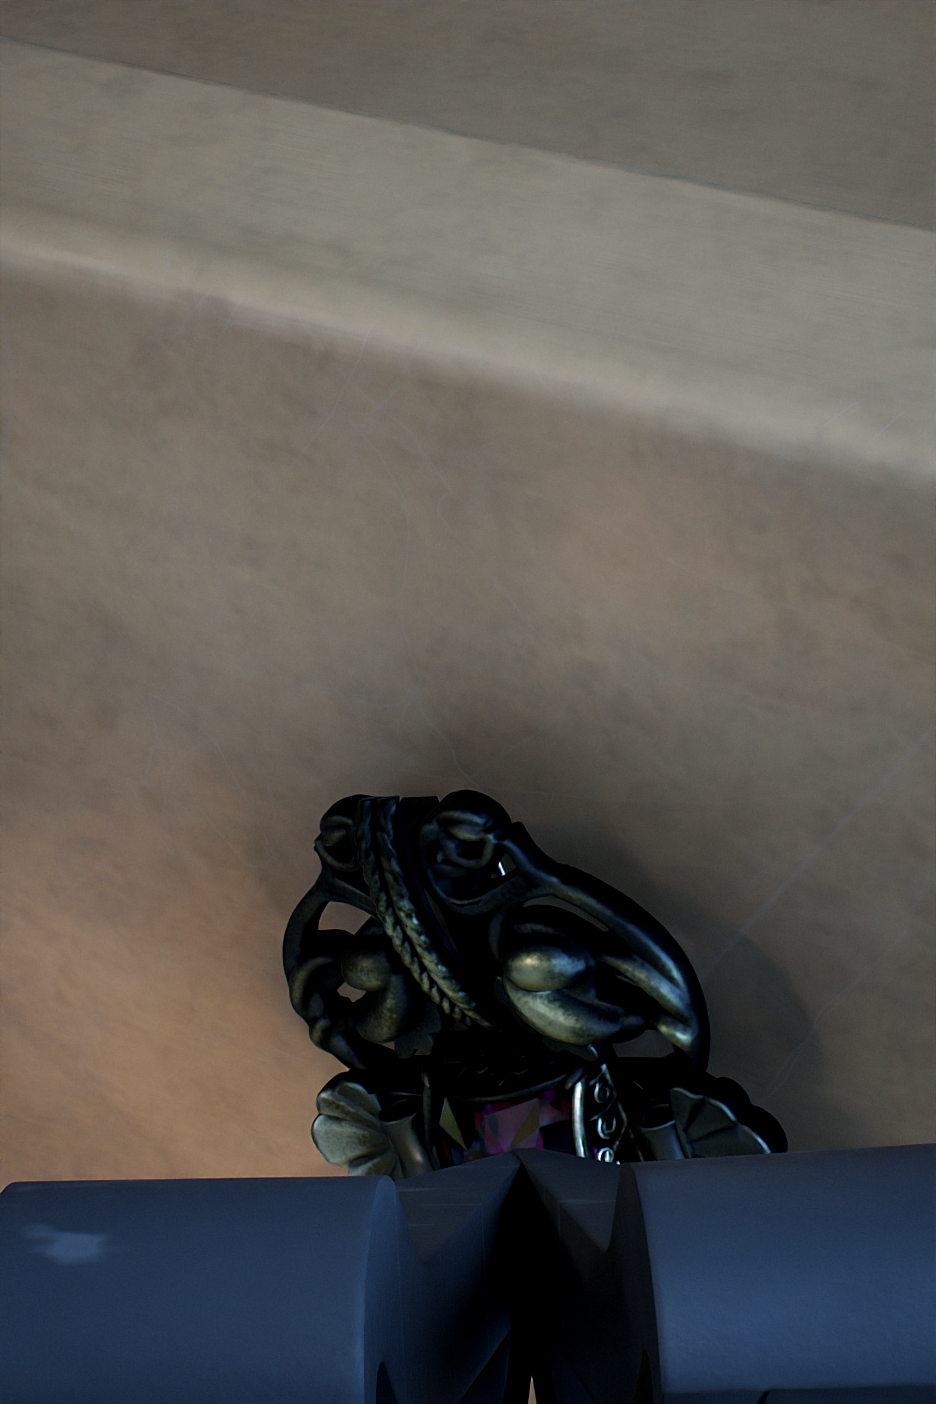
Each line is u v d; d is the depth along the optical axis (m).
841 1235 0.183
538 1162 0.247
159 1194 0.188
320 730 0.273
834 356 0.241
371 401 0.253
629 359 0.243
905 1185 0.185
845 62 0.309
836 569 0.240
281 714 0.274
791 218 0.255
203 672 0.276
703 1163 0.188
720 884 0.261
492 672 0.261
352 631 0.266
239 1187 0.188
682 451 0.241
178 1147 0.309
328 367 0.253
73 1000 0.305
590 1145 0.265
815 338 0.243
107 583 0.276
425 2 0.323
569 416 0.245
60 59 0.283
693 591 0.247
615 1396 0.201
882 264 0.250
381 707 0.268
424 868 0.260
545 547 0.252
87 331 0.263
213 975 0.295
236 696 0.276
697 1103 0.260
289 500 0.262
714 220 0.256
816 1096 0.267
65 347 0.265
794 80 0.307
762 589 0.244
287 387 0.256
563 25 0.318
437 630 0.261
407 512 0.257
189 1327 0.182
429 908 0.260
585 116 0.304
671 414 0.241
